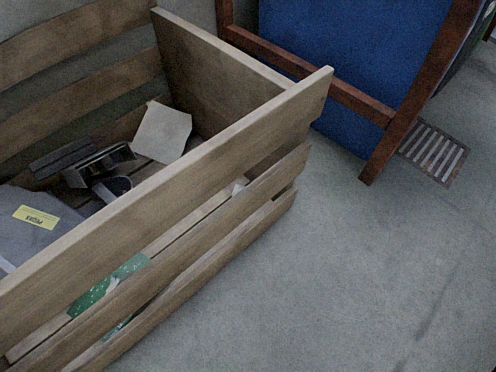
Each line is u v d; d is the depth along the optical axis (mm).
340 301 360
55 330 324
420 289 366
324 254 398
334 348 326
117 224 155
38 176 373
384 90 384
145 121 489
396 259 393
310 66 429
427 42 301
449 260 389
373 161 427
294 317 349
